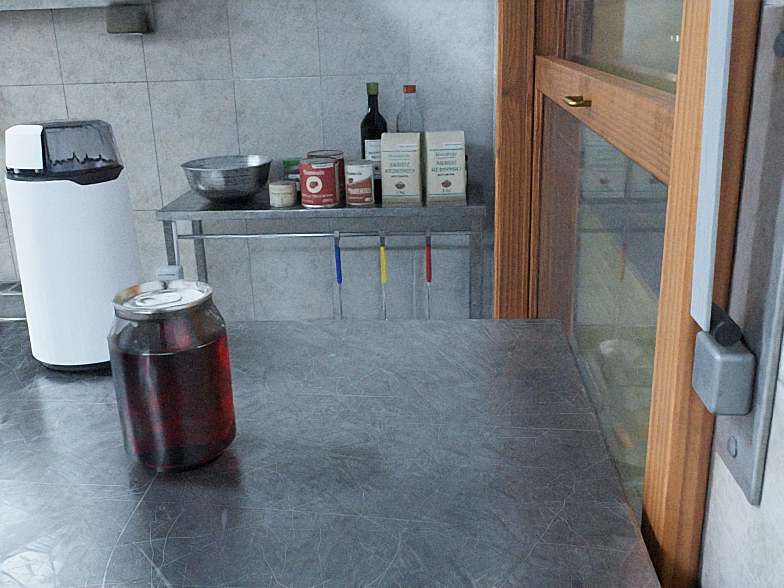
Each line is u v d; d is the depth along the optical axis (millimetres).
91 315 596
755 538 333
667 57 1087
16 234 589
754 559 334
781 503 306
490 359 607
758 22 326
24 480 464
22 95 2406
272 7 2271
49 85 2390
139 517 425
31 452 495
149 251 2538
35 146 559
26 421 536
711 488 389
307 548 395
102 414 542
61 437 513
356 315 2556
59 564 389
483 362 603
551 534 399
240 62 2327
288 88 2341
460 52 2273
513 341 640
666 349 391
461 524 409
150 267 2555
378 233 2160
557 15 1666
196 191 2220
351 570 378
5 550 401
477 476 452
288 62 2317
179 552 395
